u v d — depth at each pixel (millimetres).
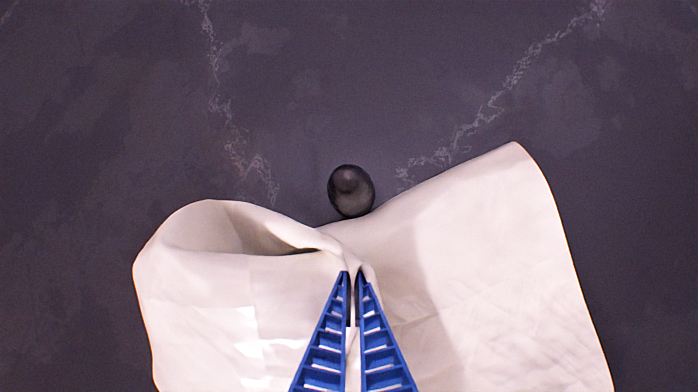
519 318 259
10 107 323
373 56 300
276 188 288
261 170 291
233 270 191
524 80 289
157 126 304
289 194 287
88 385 273
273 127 296
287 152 292
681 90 279
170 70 312
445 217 245
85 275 288
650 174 270
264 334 196
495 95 289
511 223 251
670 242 260
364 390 133
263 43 309
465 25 300
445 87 292
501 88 289
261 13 314
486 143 283
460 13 302
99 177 301
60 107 316
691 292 251
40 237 297
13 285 292
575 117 282
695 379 240
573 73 288
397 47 300
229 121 300
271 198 287
